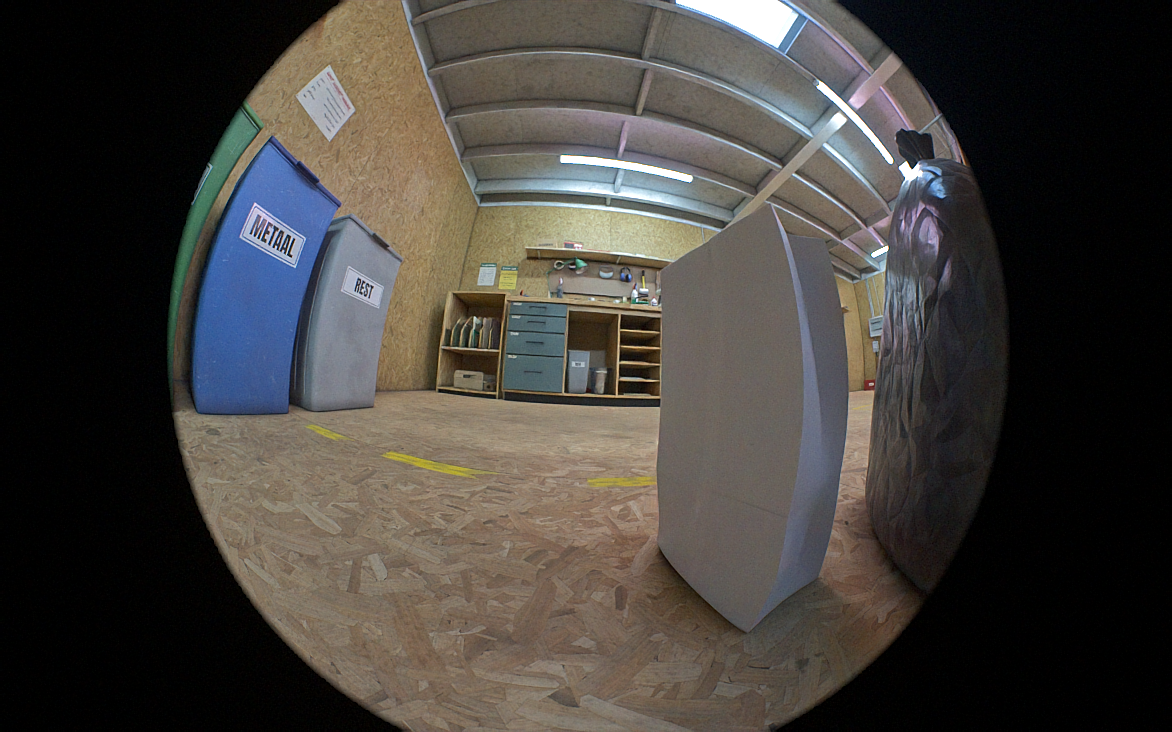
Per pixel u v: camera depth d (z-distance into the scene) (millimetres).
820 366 148
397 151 1117
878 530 83
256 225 174
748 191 2360
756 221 167
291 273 360
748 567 113
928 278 57
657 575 178
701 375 214
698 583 147
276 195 209
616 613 129
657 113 1681
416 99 1013
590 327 2810
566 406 1961
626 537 256
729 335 189
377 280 819
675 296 265
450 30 640
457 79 1189
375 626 51
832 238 2555
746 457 150
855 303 3485
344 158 682
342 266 593
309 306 516
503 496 349
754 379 159
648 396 2144
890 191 1184
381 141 914
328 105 348
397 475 326
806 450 116
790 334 135
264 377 280
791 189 2185
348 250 605
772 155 1799
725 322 195
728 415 176
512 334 2092
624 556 216
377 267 802
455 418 969
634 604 140
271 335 309
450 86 1244
